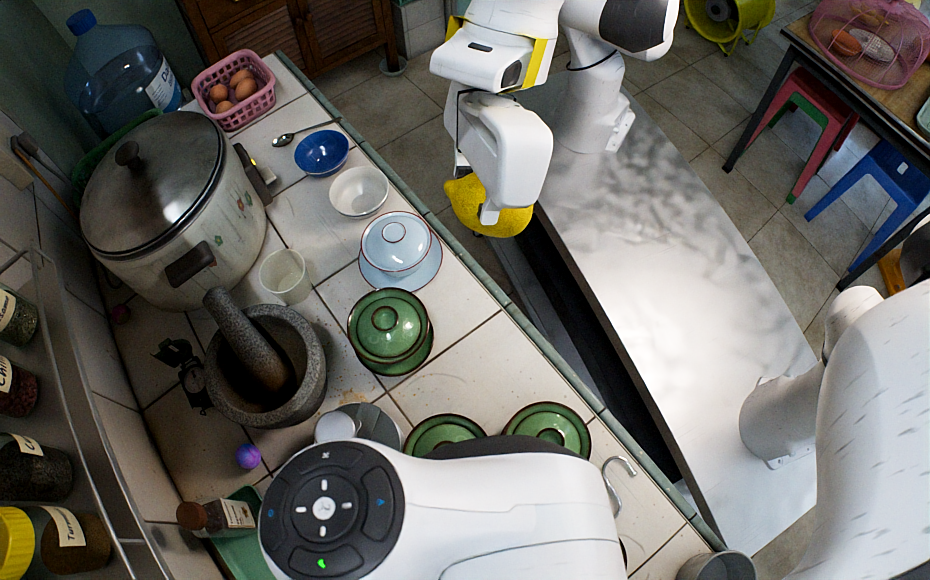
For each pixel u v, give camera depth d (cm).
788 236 170.6
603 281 94.4
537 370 67.2
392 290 65.1
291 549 17.6
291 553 17.9
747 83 209.2
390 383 66.8
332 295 72.5
